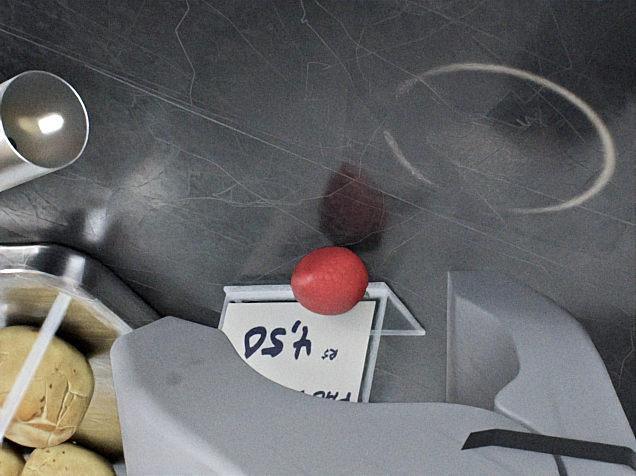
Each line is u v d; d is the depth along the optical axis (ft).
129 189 1.152
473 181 0.944
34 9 0.932
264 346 1.210
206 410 0.671
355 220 1.061
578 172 0.888
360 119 0.919
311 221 1.089
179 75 0.947
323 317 1.179
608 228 0.941
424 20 0.793
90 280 1.301
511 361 0.744
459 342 0.841
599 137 0.843
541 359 0.708
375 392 1.409
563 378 0.686
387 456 0.618
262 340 1.216
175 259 1.261
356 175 0.994
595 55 0.769
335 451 0.624
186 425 0.656
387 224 1.049
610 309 1.053
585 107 0.818
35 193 1.229
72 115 0.863
